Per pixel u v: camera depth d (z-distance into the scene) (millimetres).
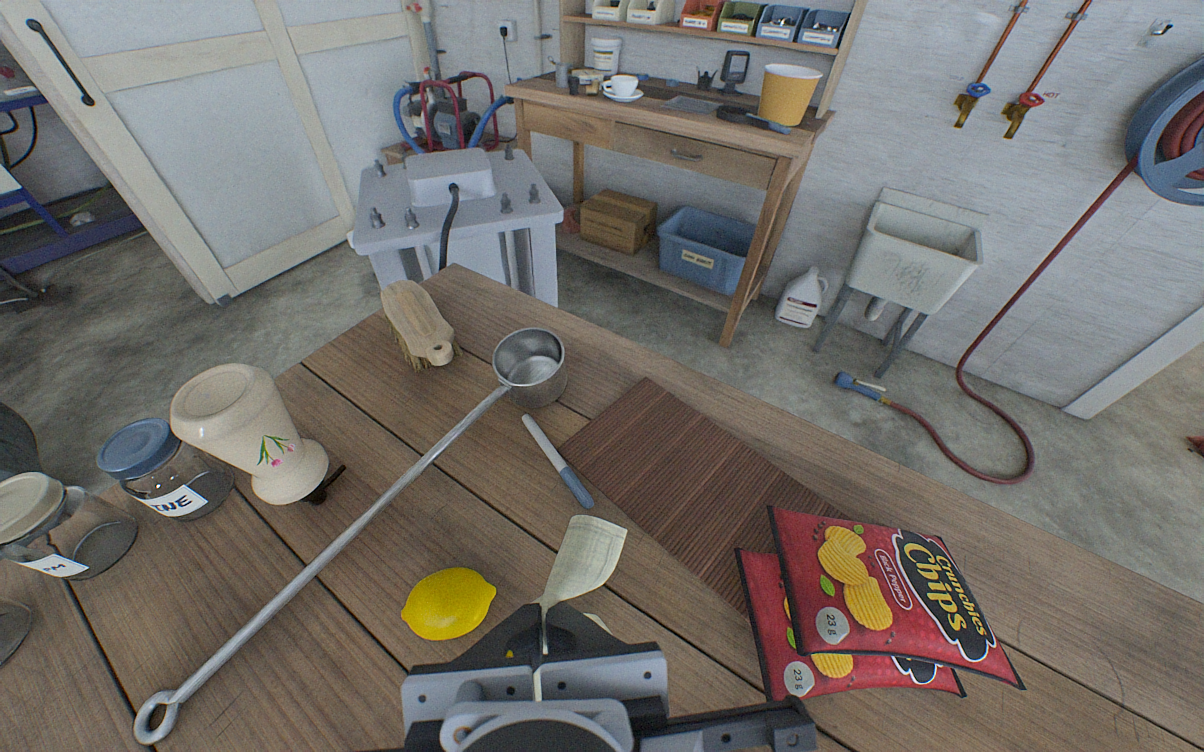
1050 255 1271
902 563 305
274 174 1959
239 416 284
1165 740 289
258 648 325
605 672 133
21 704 290
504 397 519
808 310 1873
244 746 282
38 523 305
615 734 110
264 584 360
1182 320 1264
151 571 362
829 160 1596
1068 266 1363
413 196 895
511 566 380
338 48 1948
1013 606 357
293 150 1984
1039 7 1067
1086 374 1515
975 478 1406
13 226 2292
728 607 359
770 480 441
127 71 1389
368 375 539
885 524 412
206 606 345
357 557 380
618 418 495
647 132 1441
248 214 1937
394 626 342
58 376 1646
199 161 1692
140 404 1554
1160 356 1346
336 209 2300
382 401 510
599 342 590
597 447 467
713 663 329
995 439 1523
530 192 901
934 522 413
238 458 305
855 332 1938
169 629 331
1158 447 1504
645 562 385
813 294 1827
